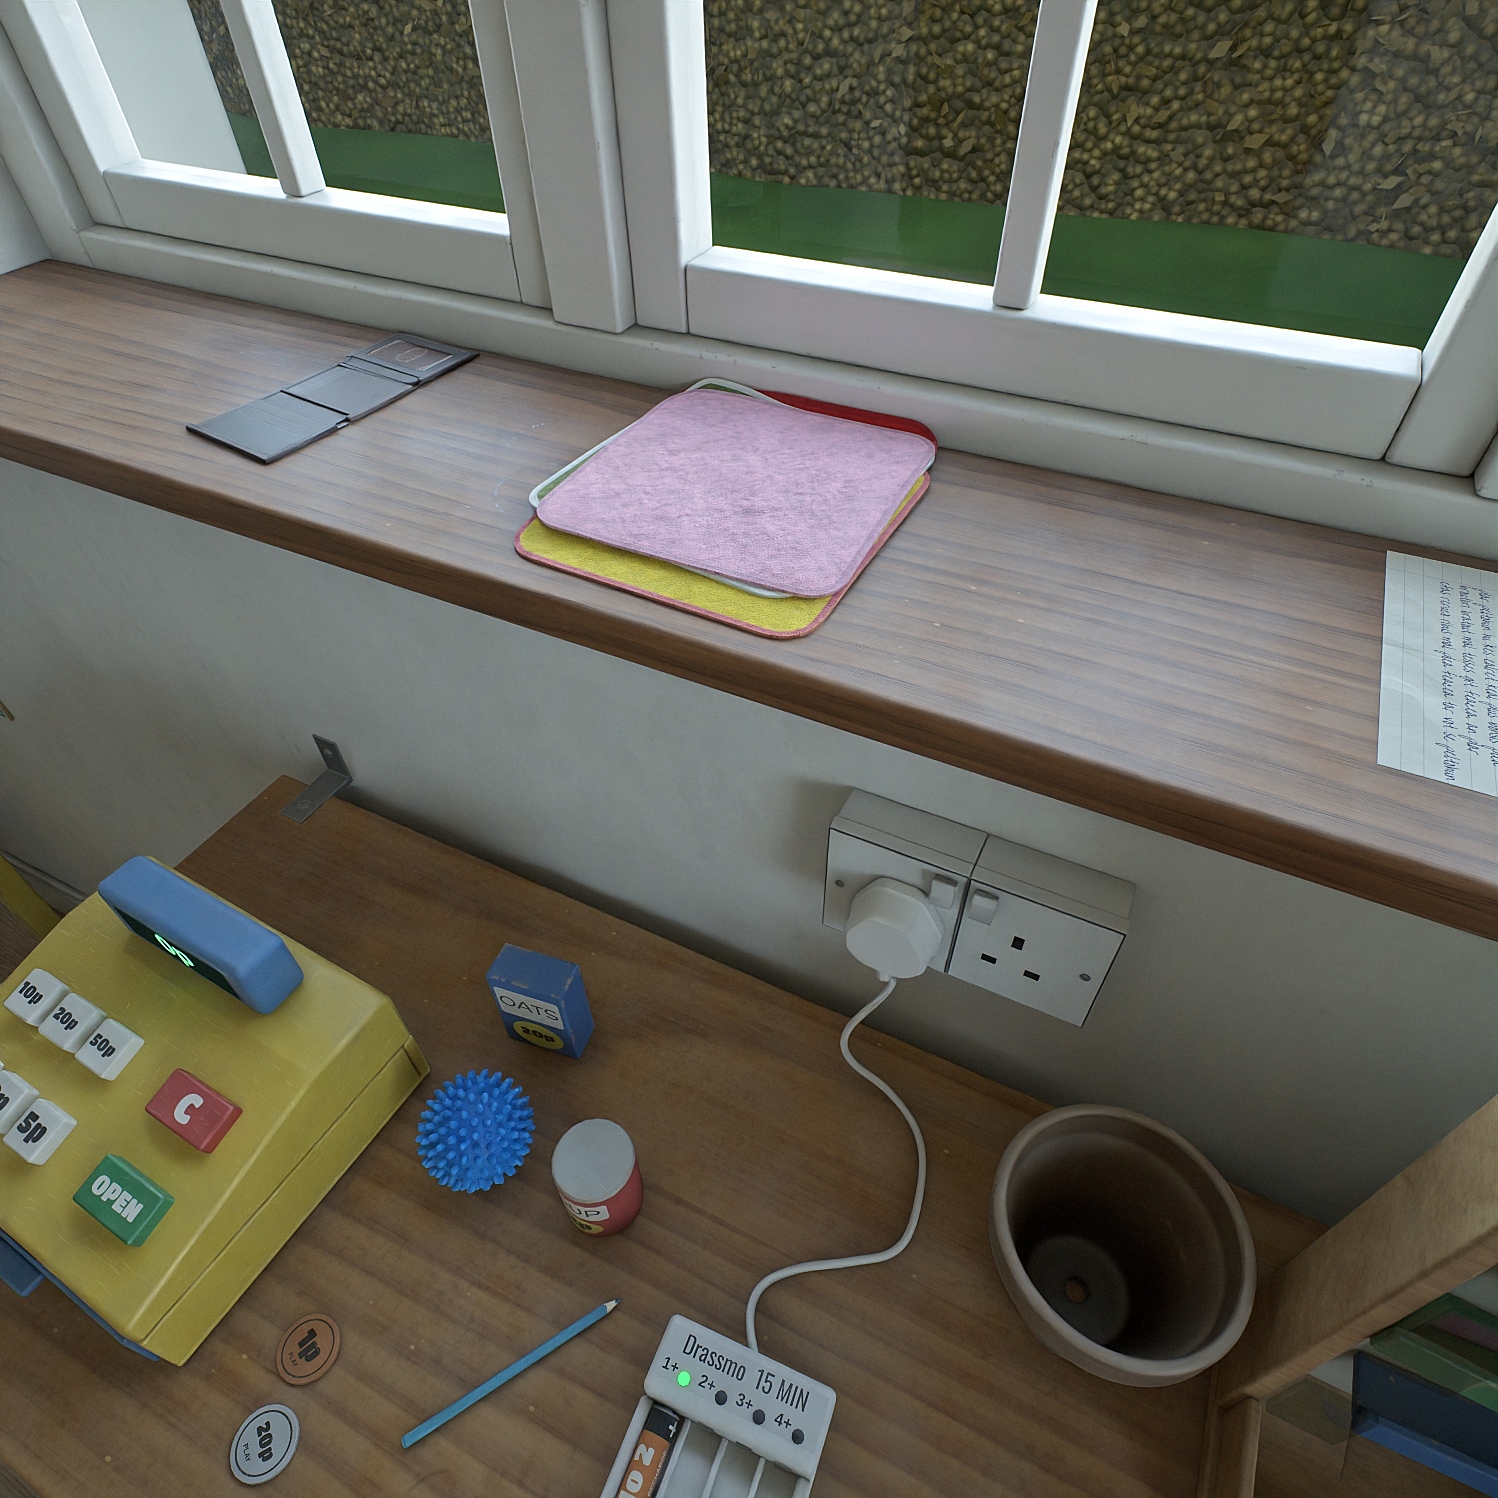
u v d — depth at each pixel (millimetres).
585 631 469
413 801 743
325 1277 505
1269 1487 426
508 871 696
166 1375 475
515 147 593
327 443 585
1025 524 505
